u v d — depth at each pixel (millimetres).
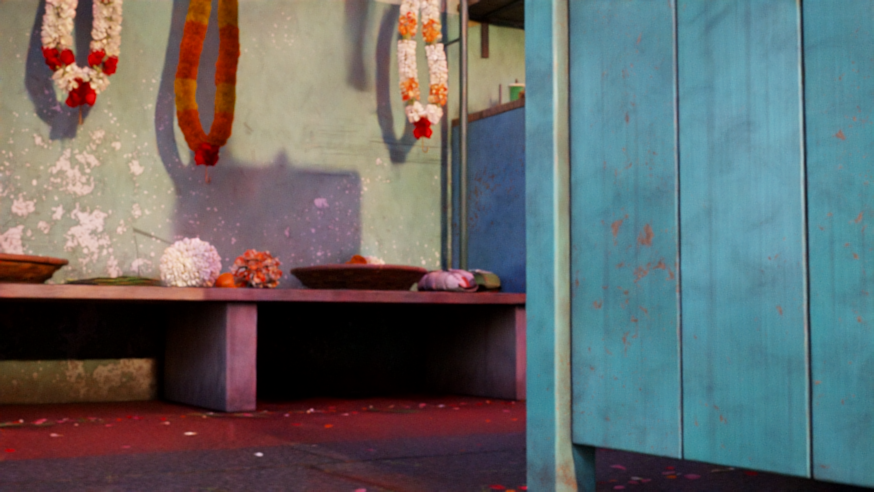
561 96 1145
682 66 1002
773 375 896
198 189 2880
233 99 2692
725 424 940
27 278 2239
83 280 2420
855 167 835
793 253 883
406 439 1821
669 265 1007
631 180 1057
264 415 2312
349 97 3120
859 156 832
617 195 1074
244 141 2952
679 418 989
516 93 3184
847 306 837
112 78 2783
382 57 3182
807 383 867
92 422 2149
